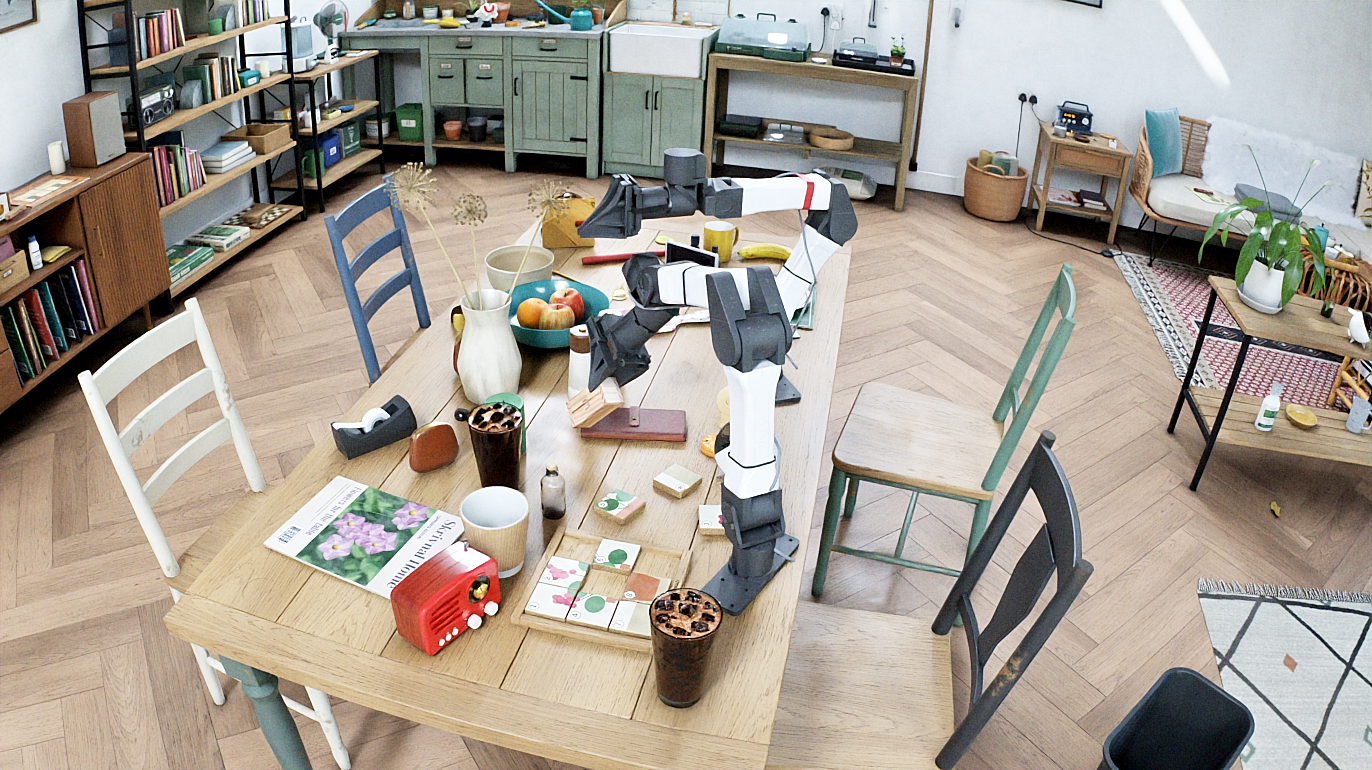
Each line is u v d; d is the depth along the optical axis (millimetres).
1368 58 4083
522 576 1338
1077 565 1116
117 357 1546
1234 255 4919
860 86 5218
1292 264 2304
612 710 1121
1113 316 3976
